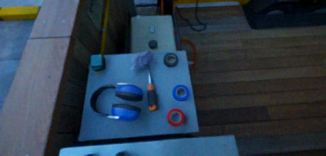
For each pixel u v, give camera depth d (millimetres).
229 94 1462
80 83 595
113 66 579
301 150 1258
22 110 408
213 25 1839
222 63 1610
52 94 428
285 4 1804
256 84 1510
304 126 1341
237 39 1751
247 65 1603
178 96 511
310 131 1324
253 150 1254
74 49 565
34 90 432
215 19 1882
